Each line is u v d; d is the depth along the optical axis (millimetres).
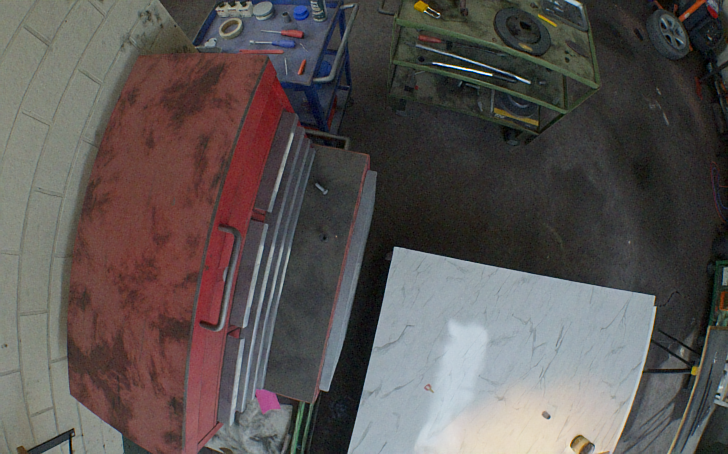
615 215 1723
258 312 528
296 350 696
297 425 745
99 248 346
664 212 1728
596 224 1714
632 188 1750
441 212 1722
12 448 154
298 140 564
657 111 1850
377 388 935
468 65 1217
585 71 949
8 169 225
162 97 376
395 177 1747
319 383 712
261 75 383
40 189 301
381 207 1725
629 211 1727
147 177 359
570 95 1839
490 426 910
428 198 1732
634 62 1916
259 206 487
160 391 320
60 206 353
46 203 319
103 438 433
